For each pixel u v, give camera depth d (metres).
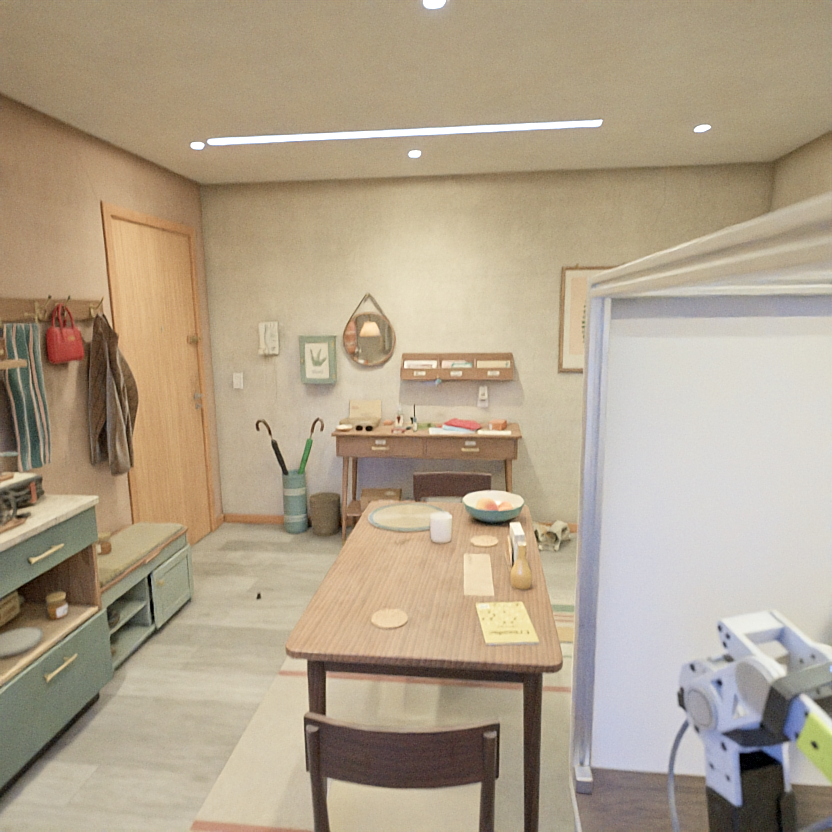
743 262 0.342
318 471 4.407
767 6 1.785
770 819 0.551
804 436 0.879
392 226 4.037
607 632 0.969
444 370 4.089
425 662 1.439
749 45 2.048
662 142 3.220
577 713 0.968
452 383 4.177
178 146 3.180
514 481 4.248
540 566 1.943
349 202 4.043
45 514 2.122
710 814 0.568
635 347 0.886
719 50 2.085
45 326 2.694
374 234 4.060
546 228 3.925
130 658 2.761
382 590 1.788
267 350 4.249
